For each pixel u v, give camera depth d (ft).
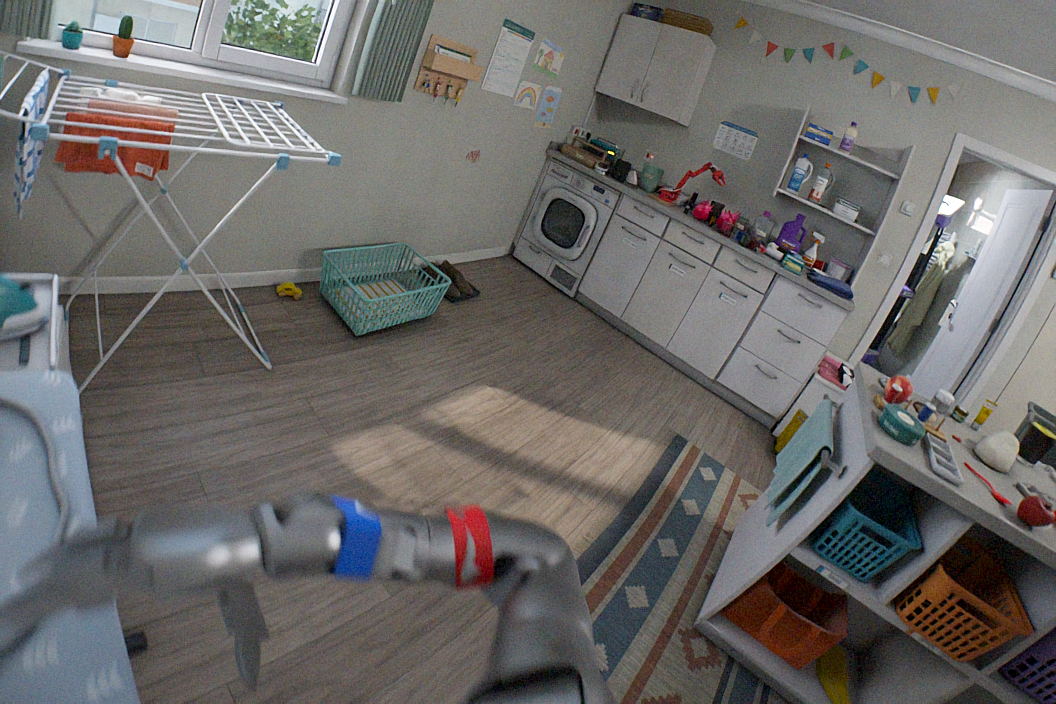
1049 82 4.136
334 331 6.146
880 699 1.348
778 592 2.405
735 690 1.916
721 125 9.453
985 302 5.308
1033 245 4.443
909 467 1.772
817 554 2.094
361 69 6.166
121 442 3.042
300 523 0.724
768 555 2.401
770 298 6.633
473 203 9.397
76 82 3.522
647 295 8.371
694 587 3.080
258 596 2.279
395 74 6.564
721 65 9.551
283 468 3.640
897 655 1.538
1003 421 4.020
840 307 5.703
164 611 1.844
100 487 2.515
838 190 7.394
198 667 1.576
